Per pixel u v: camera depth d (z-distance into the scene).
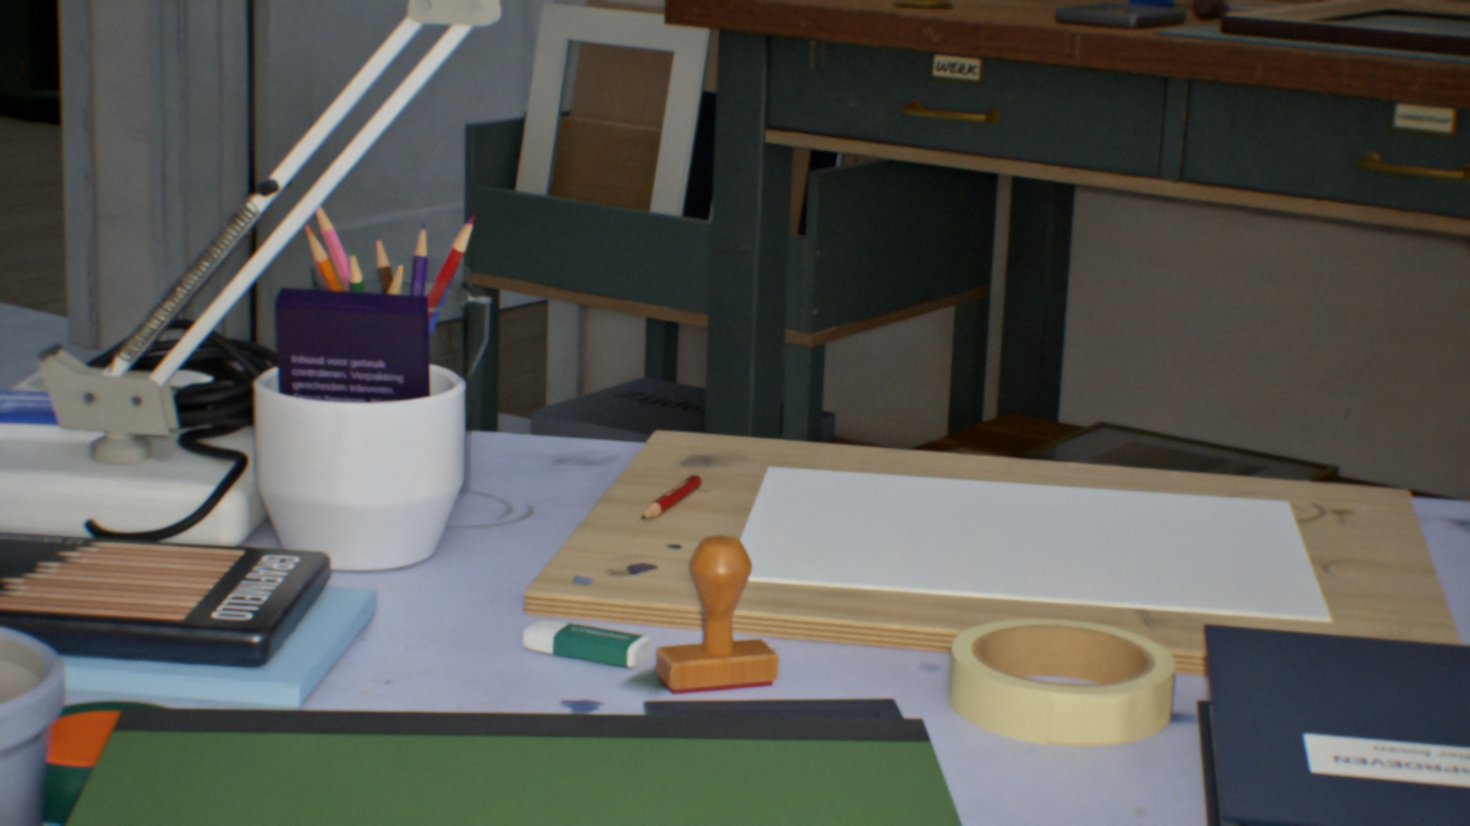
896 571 1.268
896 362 3.927
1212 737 1.091
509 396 4.746
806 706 1.076
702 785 0.880
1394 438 3.480
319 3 4.907
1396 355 3.457
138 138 4.826
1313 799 0.932
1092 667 1.160
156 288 4.844
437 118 5.221
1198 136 2.637
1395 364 3.460
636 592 1.226
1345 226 3.465
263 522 1.357
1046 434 3.571
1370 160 2.522
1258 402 3.587
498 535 1.350
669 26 3.609
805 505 1.379
